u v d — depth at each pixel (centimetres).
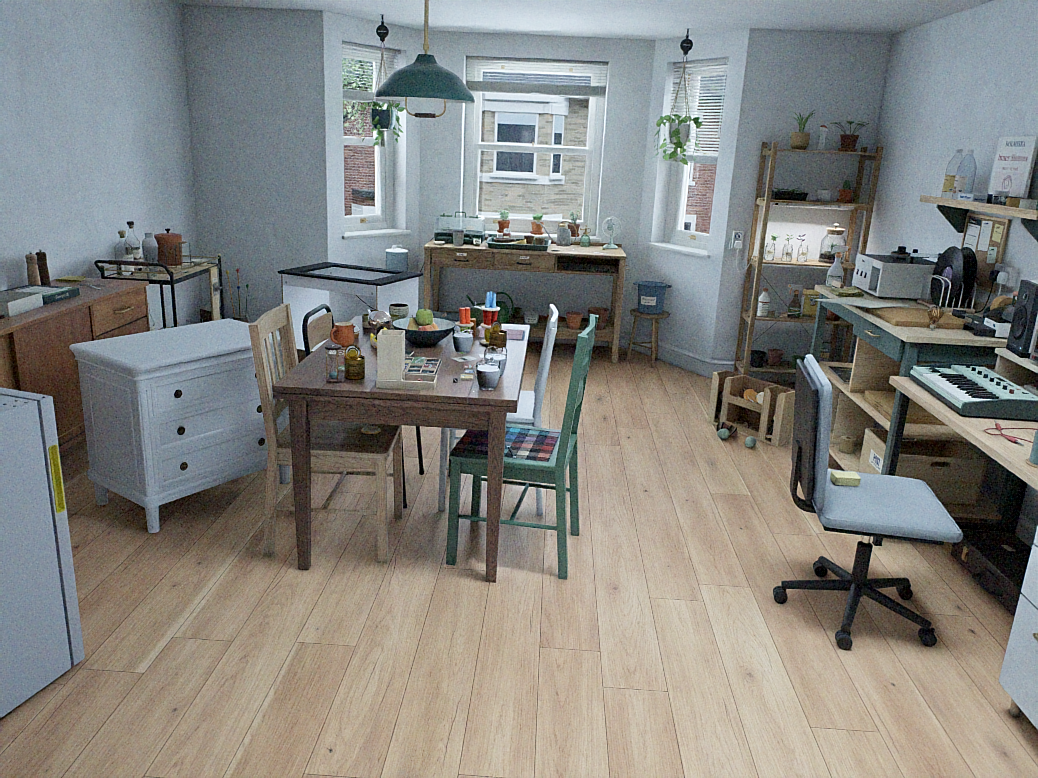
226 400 344.7
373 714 232.6
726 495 392.3
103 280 422.4
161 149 525.7
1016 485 339.7
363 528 342.3
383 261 631.0
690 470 420.9
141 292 421.7
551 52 613.2
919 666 266.6
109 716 226.9
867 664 266.3
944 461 358.9
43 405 222.1
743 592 306.4
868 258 429.6
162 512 348.1
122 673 244.9
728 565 325.9
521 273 661.9
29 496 221.6
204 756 214.1
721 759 221.6
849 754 225.7
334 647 262.1
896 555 340.7
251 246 586.1
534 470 300.4
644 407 519.7
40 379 342.9
